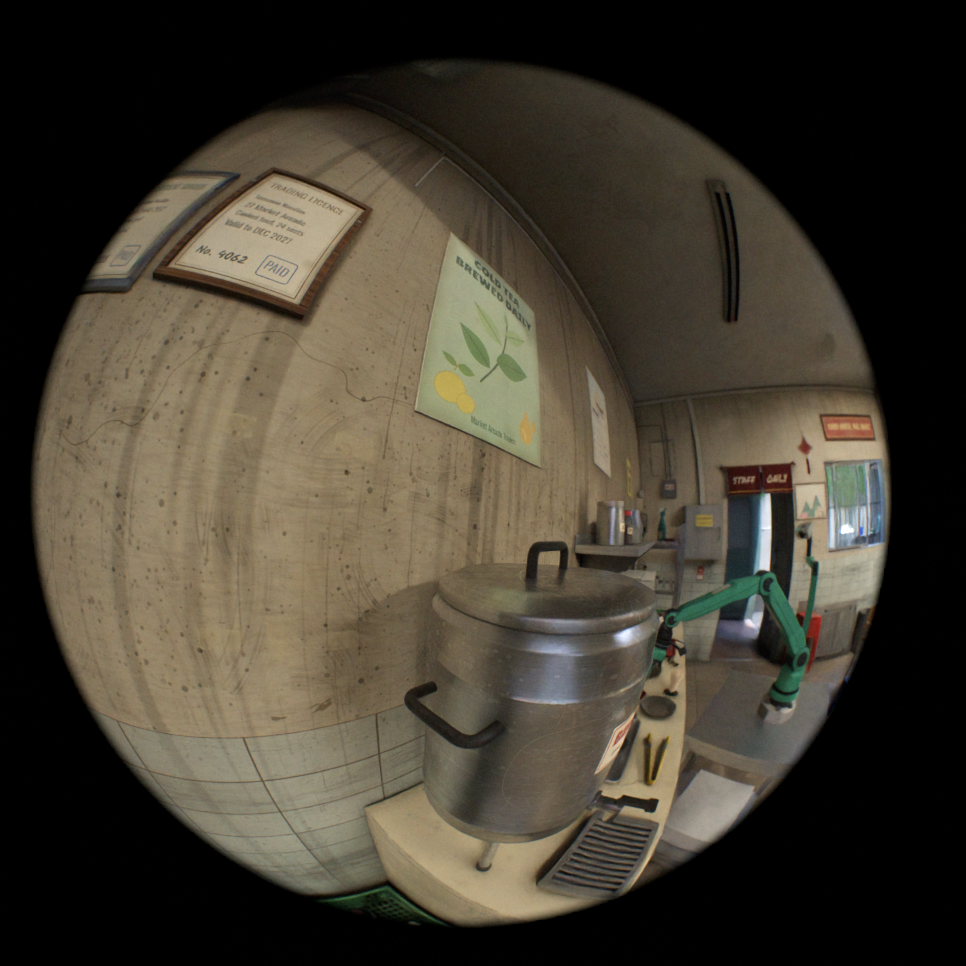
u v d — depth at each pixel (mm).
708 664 1492
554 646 155
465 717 172
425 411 373
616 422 1558
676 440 2279
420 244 370
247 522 204
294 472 244
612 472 1310
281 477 233
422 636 355
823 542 740
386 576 321
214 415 177
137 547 109
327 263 238
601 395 1252
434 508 385
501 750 146
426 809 231
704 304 1008
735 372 1478
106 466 81
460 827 133
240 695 161
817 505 862
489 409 486
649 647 162
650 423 2525
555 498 695
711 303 962
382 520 322
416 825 188
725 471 1823
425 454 377
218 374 174
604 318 1555
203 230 95
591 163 433
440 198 414
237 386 192
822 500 804
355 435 298
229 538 189
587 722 138
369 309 305
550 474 677
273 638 207
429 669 241
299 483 248
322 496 267
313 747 202
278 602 219
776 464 1316
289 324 227
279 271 197
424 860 109
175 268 89
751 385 1504
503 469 516
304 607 240
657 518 2365
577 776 128
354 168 229
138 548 110
